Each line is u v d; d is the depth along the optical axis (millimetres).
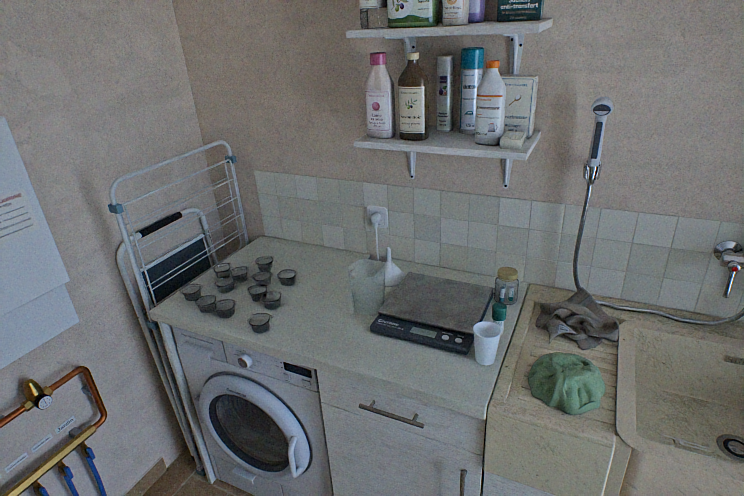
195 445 2205
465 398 1174
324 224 1908
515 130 1338
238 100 1830
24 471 1535
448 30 1165
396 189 1693
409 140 1385
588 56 1269
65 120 1484
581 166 1396
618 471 1064
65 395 1623
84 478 1738
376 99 1369
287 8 1580
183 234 1987
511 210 1543
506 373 1244
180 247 1926
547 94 1352
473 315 1405
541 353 1327
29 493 1561
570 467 1114
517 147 1237
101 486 1743
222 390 1607
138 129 1720
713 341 1312
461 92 1377
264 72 1725
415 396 1223
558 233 1509
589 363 1204
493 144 1285
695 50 1166
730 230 1297
